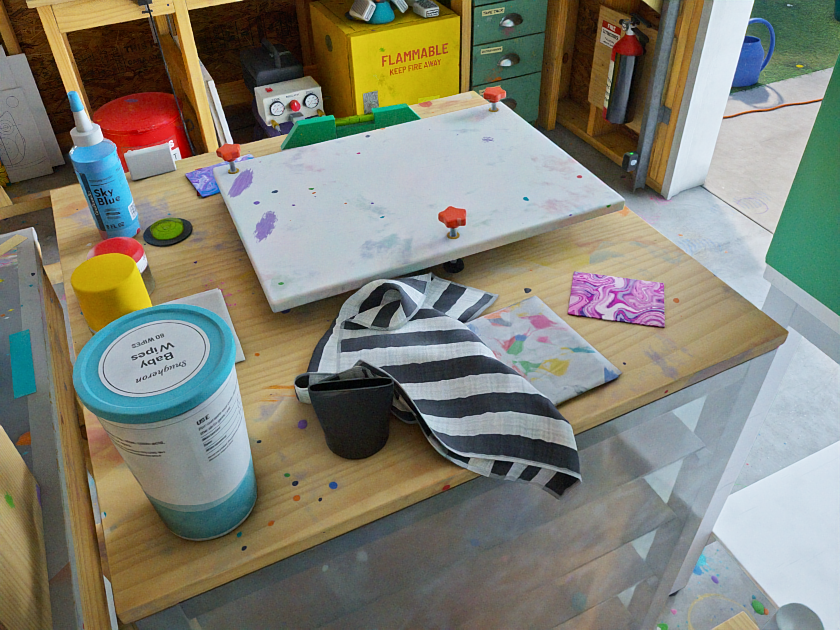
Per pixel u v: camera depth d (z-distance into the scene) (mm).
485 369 673
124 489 608
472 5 2562
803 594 1230
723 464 879
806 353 2007
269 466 623
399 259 771
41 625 559
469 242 790
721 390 799
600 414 660
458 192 870
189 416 465
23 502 624
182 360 481
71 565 633
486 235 799
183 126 2467
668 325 747
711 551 1554
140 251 779
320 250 789
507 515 785
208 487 521
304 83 2617
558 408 665
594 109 2858
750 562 1280
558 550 920
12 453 641
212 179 995
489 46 2674
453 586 886
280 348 736
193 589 546
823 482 1404
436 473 613
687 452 842
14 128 2773
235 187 900
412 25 2469
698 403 1878
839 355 889
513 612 1016
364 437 615
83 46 2939
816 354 2002
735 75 3326
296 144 1052
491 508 792
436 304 780
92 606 664
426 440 640
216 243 882
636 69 2433
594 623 1156
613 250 849
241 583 576
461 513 788
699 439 856
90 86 3046
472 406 656
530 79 2849
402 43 2492
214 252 868
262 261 778
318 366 702
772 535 1319
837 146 787
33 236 1032
